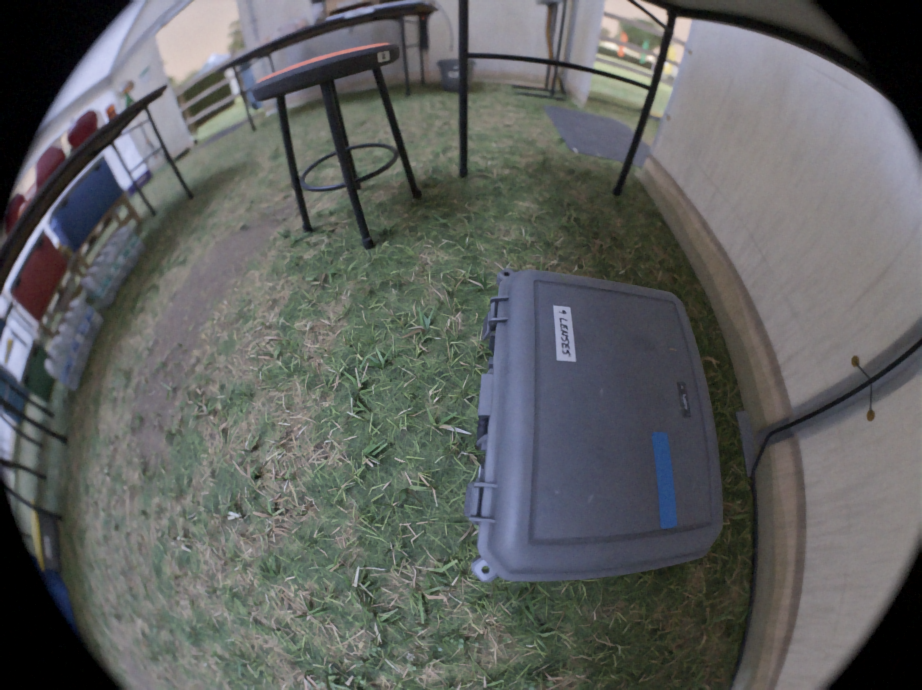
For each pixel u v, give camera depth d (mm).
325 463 414
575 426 286
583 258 652
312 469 407
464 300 578
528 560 222
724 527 344
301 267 630
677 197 727
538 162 915
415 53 1606
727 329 549
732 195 481
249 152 1183
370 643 266
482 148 966
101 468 293
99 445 332
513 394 308
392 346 496
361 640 263
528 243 656
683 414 289
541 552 225
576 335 341
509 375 325
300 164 969
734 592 270
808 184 235
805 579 157
